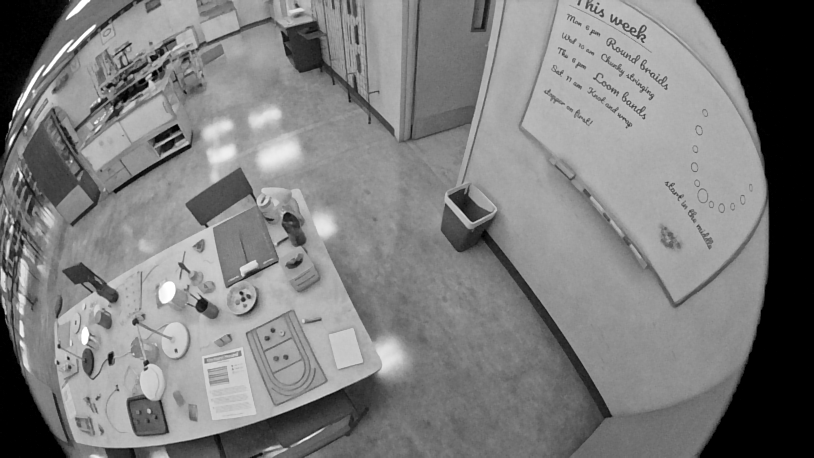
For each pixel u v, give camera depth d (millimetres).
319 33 3002
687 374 555
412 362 1591
